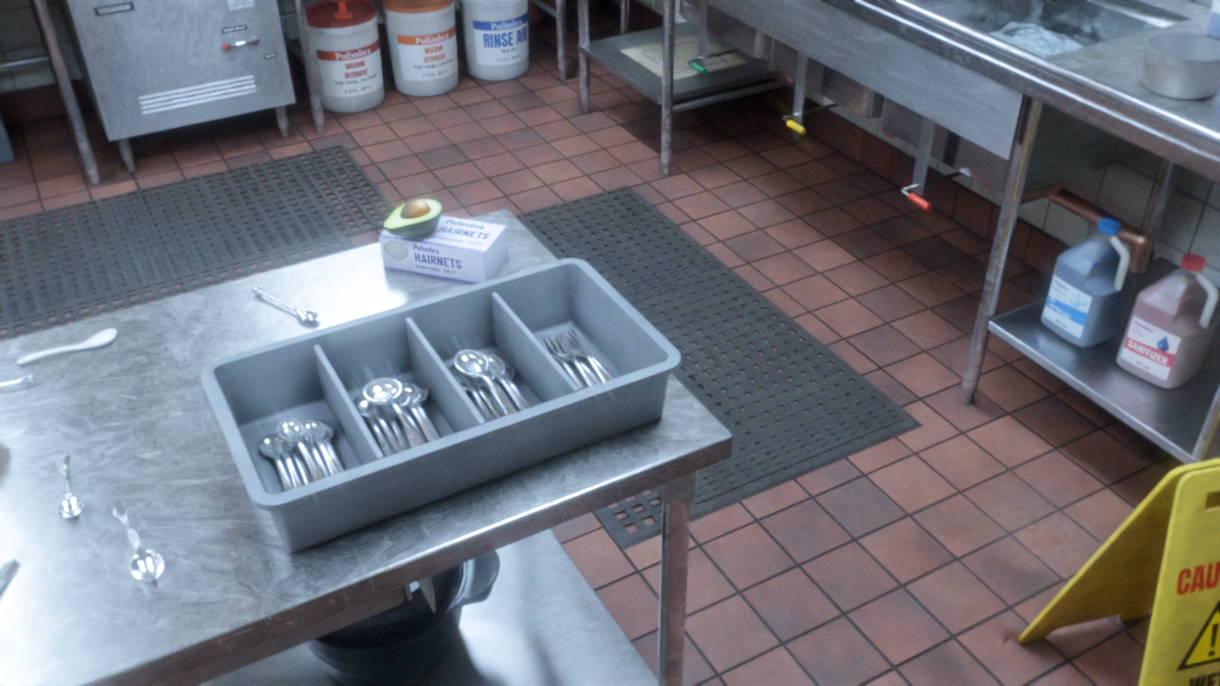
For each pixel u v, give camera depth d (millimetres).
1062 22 2915
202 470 1370
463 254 1687
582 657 1920
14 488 1347
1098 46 2453
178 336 1607
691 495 1485
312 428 1413
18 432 1433
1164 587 1835
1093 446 2752
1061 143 2571
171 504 1321
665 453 1388
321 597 1207
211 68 3942
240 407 1418
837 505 2591
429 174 3997
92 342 1587
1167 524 1942
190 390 1502
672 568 1566
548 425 1335
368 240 3617
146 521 1298
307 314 1645
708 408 2882
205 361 1556
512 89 4627
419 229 1686
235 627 1170
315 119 4244
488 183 3936
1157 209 2874
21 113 4373
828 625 2302
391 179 3969
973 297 3313
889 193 3847
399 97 4570
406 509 1300
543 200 3829
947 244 3560
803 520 2552
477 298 1522
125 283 3405
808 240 3589
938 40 2518
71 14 3635
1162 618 1857
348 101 4418
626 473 1358
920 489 2632
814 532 2520
